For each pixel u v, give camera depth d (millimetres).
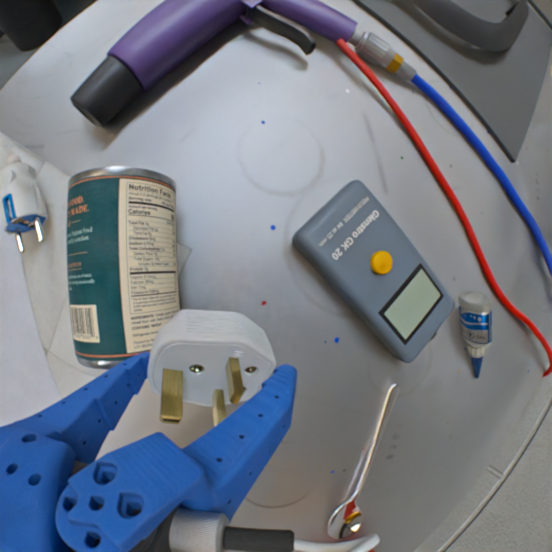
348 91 212
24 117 162
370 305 190
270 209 202
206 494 51
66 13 874
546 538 157
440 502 244
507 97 245
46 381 172
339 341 214
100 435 82
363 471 217
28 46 818
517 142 246
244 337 107
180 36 153
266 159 201
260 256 201
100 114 154
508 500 237
